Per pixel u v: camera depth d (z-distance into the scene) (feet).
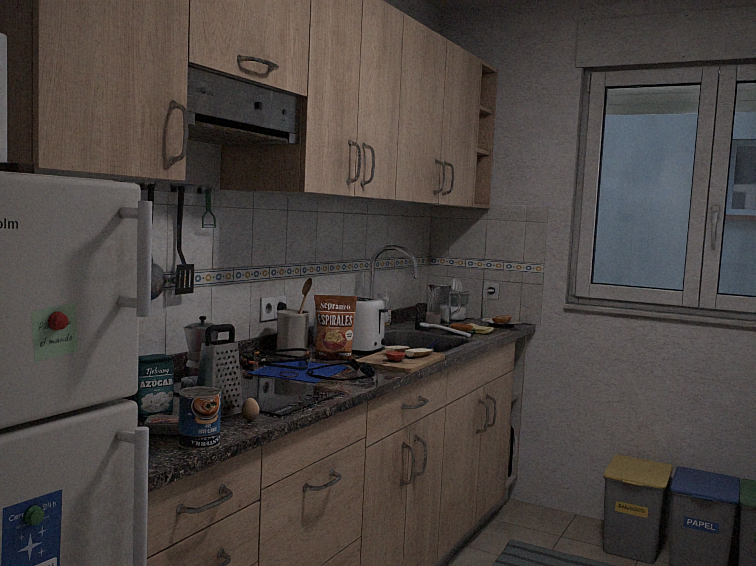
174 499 4.685
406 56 8.777
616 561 9.963
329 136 7.428
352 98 7.760
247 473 5.347
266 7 6.358
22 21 4.507
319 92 7.199
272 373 7.274
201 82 5.836
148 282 3.788
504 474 11.034
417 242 11.999
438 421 8.523
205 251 7.496
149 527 4.509
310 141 7.134
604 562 9.880
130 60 5.091
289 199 8.718
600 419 11.259
